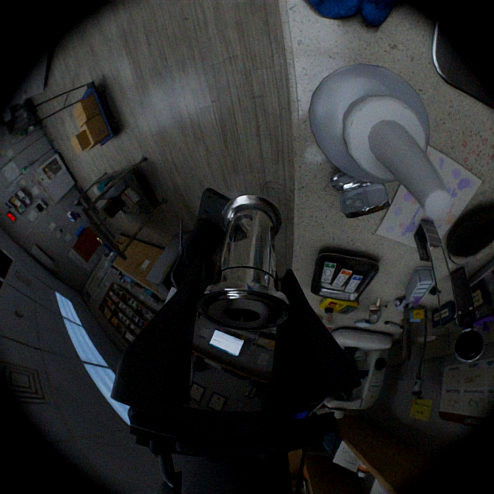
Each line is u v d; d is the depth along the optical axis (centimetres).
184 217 206.1
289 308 7.8
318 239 27.2
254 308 7.8
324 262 31.1
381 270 26.5
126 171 124.5
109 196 134.8
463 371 13.1
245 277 8.0
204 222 31.4
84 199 316.7
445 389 15.7
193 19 28.9
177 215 208.3
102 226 407.9
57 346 82.1
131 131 113.4
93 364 119.7
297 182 20.6
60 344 90.3
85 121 71.8
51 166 161.8
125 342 227.4
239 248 9.4
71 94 61.7
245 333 250.5
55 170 177.0
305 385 6.0
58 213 237.3
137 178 173.1
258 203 12.8
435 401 16.5
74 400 44.9
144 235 316.8
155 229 269.5
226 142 108.4
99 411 57.2
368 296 34.8
